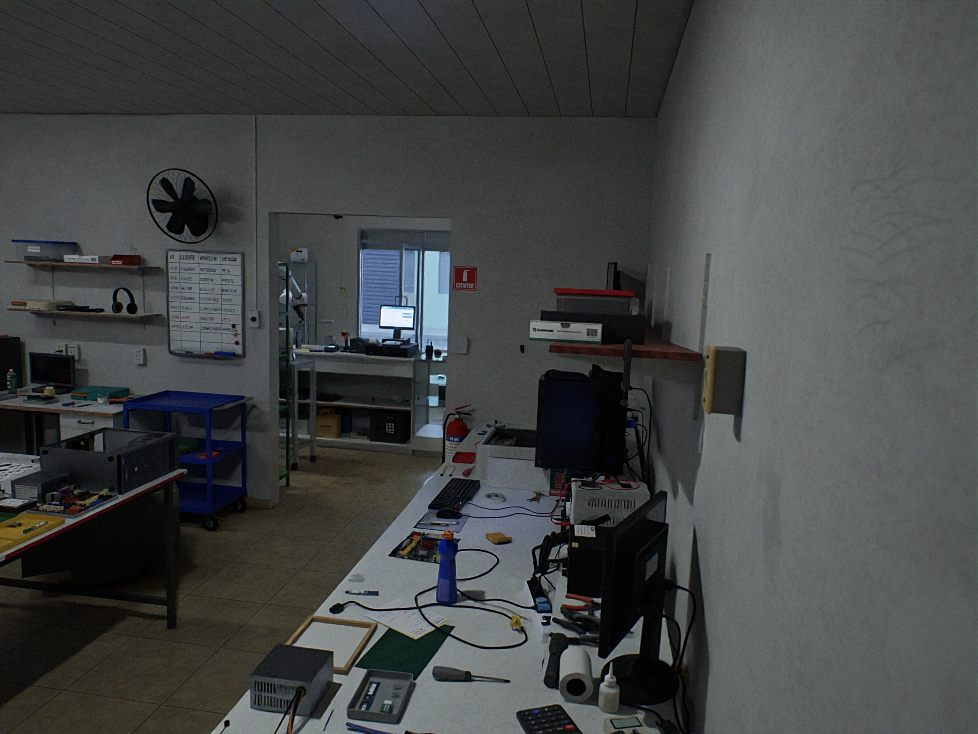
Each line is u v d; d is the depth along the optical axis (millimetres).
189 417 5224
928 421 525
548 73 3524
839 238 756
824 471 757
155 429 5132
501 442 3611
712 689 1326
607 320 2025
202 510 4688
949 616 477
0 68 3862
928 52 565
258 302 5014
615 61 3278
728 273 1439
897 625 556
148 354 5209
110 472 3020
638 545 1487
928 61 564
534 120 4540
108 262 5029
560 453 3177
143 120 4970
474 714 1672
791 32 1030
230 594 3864
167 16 2908
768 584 962
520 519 2984
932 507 511
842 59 784
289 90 4098
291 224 9901
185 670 3141
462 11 2714
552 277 4655
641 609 1475
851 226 720
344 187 4801
